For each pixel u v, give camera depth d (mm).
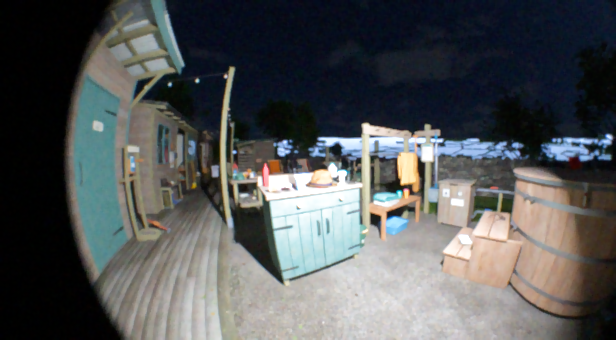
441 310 863
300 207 1259
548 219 644
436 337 629
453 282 1154
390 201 2273
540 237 682
